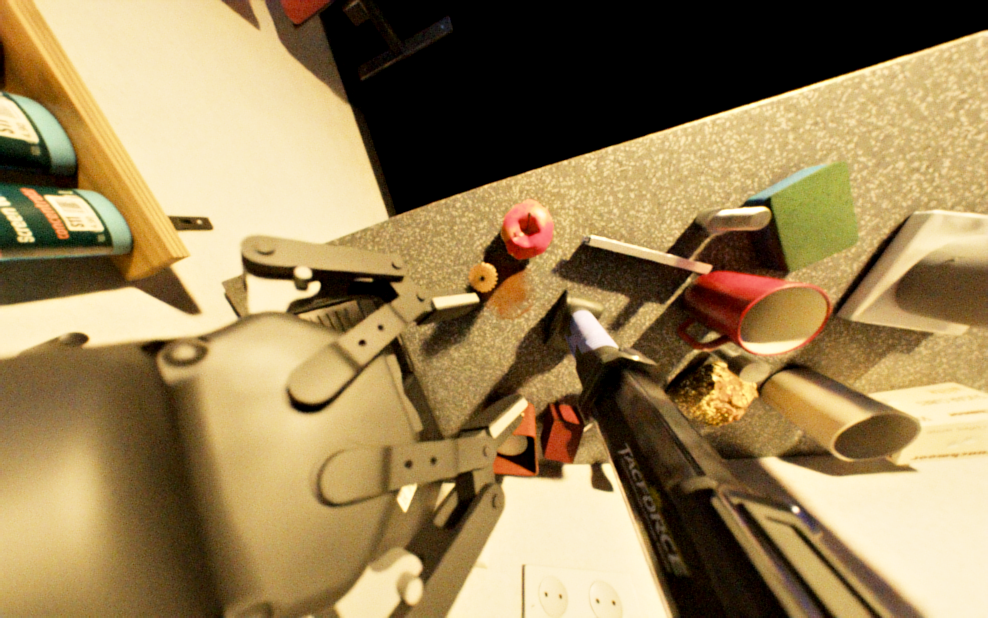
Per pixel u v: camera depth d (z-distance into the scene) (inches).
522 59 34.12
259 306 2.66
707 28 29.17
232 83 20.80
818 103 7.81
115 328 12.65
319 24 33.60
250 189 21.15
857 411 8.70
